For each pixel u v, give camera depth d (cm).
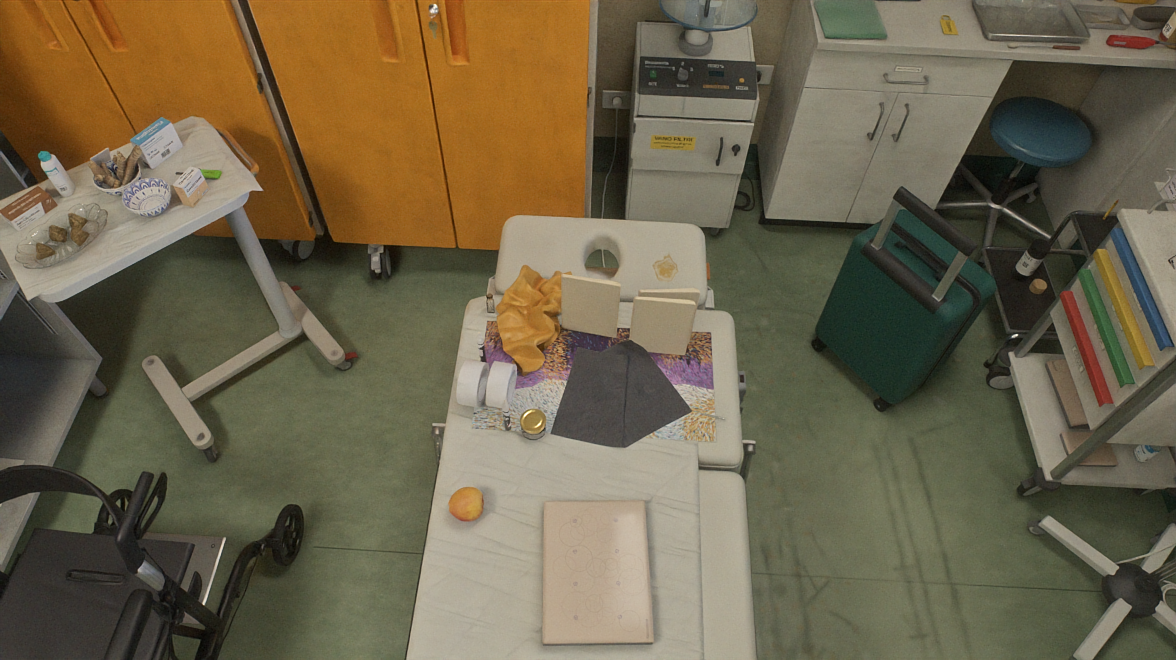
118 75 230.9
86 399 271.1
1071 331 232.1
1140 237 204.5
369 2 207.5
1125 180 280.5
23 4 213.7
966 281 229.8
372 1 208.2
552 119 235.7
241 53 222.5
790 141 276.8
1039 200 330.3
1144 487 240.8
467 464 182.3
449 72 224.1
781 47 294.1
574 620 159.5
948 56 243.5
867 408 272.6
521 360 196.5
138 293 297.4
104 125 247.0
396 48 221.7
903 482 257.0
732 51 271.1
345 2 207.8
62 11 214.2
